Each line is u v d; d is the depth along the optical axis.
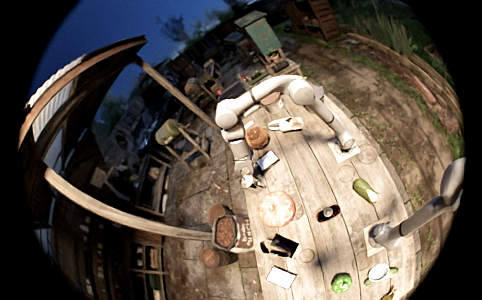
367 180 0.450
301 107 0.887
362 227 0.371
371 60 1.386
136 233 1.708
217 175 2.217
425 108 0.554
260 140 0.822
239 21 1.622
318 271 0.378
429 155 0.460
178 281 1.481
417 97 0.671
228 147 2.406
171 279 1.562
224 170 2.182
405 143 0.768
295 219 0.577
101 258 1.030
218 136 2.762
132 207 1.930
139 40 1.116
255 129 0.854
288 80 0.336
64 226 0.615
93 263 0.787
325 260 0.392
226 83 4.098
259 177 0.818
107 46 0.606
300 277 0.403
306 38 2.970
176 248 1.902
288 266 0.465
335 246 0.403
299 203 0.607
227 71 4.795
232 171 2.071
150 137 3.161
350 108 1.401
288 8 2.414
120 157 2.591
